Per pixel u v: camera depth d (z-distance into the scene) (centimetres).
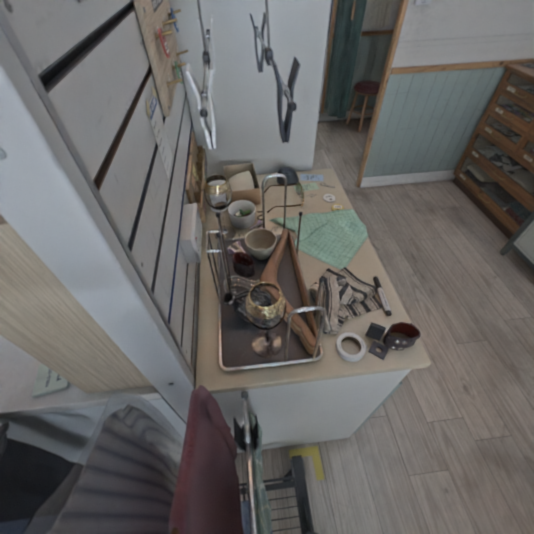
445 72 209.2
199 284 90.7
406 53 197.9
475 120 238.9
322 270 93.0
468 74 212.0
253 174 126.4
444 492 126.0
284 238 95.3
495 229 233.4
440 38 193.6
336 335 78.0
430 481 128.7
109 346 54.1
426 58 201.5
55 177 26.5
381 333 73.8
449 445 137.4
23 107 22.2
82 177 29.4
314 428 116.4
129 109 49.4
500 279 200.5
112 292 39.5
